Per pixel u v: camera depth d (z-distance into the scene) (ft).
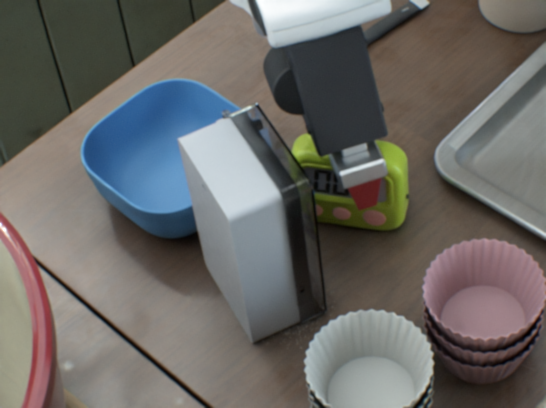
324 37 2.373
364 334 2.411
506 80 2.927
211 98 2.853
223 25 3.184
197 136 2.421
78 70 6.530
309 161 2.617
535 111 2.905
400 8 3.131
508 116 2.893
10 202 2.898
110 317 2.676
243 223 2.318
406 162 2.625
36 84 6.363
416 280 2.658
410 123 2.924
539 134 2.862
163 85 2.876
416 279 2.659
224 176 2.354
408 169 2.842
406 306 2.621
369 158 2.493
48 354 2.027
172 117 2.933
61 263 2.776
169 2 6.756
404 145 2.886
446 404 2.471
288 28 2.156
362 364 2.430
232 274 2.481
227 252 2.434
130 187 2.864
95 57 6.571
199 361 2.589
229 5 3.227
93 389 2.571
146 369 2.589
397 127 2.921
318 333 2.360
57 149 2.983
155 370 2.585
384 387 2.395
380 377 2.409
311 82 2.414
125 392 2.560
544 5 3.016
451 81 2.993
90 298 2.711
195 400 2.534
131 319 2.668
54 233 2.829
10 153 6.485
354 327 2.399
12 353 2.415
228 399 2.528
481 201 2.733
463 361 2.432
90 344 2.639
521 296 2.469
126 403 2.544
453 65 3.024
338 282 2.675
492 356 2.369
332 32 2.176
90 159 2.810
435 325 2.478
